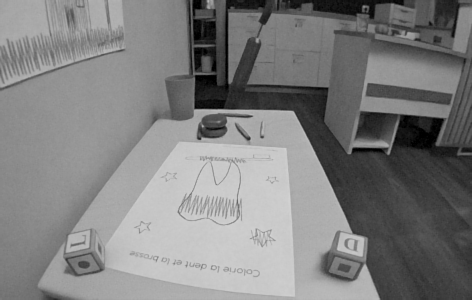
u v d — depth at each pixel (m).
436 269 0.704
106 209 0.299
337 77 1.631
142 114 0.540
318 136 1.707
